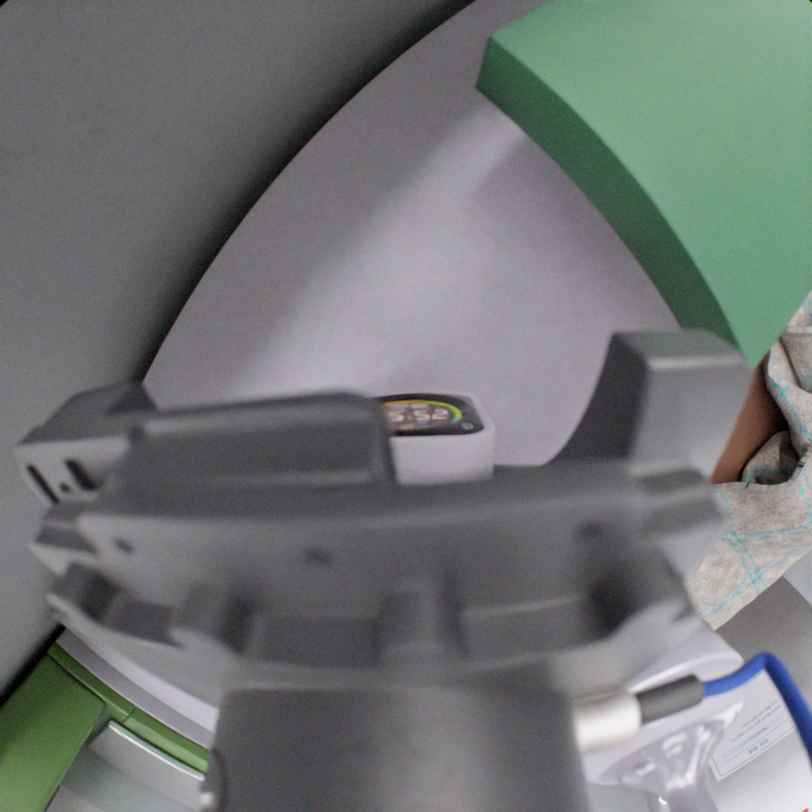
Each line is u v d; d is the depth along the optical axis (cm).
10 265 6.3
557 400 17.3
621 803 62.4
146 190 9.6
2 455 10.1
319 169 14.4
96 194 7.7
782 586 63.4
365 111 13.4
